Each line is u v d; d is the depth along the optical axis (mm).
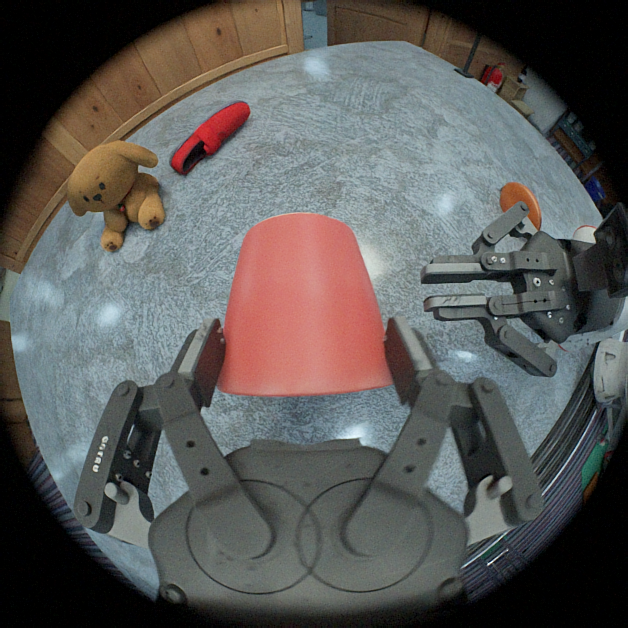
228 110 333
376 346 119
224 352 120
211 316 338
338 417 311
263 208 362
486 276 145
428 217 352
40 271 379
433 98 413
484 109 413
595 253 74
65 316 351
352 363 106
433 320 327
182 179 383
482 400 70
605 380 229
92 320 345
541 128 1307
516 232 134
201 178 380
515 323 320
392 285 336
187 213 368
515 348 117
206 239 358
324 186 365
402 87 420
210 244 356
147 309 343
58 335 345
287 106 408
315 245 125
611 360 222
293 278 116
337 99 409
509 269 124
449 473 288
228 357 118
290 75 437
